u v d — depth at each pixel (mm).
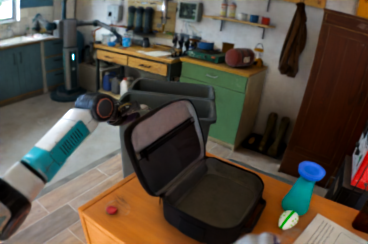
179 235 535
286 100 2643
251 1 2440
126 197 625
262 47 2574
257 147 2668
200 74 2461
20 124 2618
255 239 315
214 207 615
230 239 504
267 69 2635
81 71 3660
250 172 682
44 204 1650
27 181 408
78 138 518
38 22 3110
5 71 2789
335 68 1746
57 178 1930
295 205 602
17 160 2040
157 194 572
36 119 2766
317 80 1858
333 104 1850
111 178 2036
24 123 2647
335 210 634
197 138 730
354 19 1525
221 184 700
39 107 3060
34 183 415
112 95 3197
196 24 2877
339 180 1319
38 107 3057
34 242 1336
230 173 722
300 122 2048
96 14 3678
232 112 2423
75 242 1413
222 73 2333
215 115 1290
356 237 533
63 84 3509
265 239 305
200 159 713
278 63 2546
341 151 1925
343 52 1669
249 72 2252
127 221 553
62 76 3618
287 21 2329
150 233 530
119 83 3175
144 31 3139
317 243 522
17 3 3046
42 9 3387
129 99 1463
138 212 584
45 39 3106
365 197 1107
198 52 2458
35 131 2527
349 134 1844
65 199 1738
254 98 2588
